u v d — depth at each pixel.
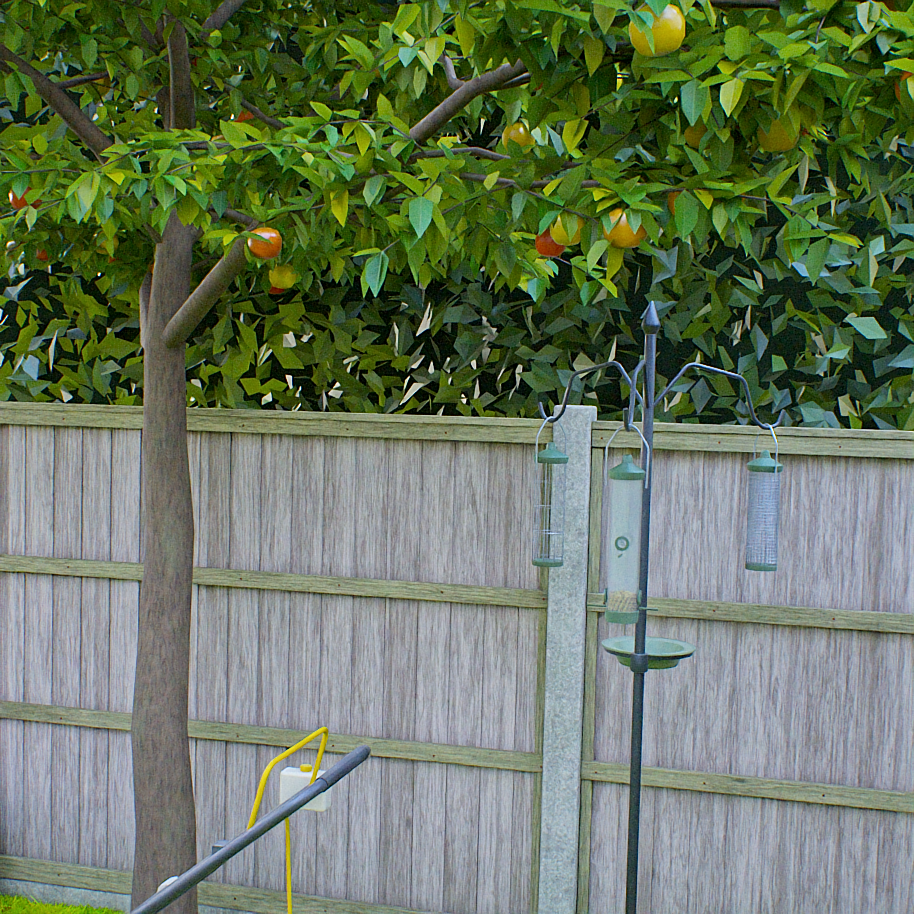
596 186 2.174
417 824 3.894
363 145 2.406
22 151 3.076
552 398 4.674
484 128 4.688
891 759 3.538
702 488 3.629
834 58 2.071
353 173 2.498
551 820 3.720
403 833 3.901
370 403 4.441
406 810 3.895
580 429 3.643
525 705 3.789
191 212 2.674
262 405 4.959
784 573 3.585
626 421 2.653
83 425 4.073
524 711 3.791
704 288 3.961
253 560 3.980
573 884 3.715
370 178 2.514
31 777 4.219
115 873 4.122
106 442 4.086
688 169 2.522
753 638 3.613
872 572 3.524
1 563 4.171
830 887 3.591
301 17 4.329
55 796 4.202
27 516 4.177
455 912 3.875
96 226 4.003
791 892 3.619
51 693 4.181
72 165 3.078
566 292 4.197
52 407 4.091
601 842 3.751
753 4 2.197
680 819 3.688
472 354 4.330
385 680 3.897
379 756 3.907
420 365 4.793
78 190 2.694
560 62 2.390
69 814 4.187
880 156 4.352
